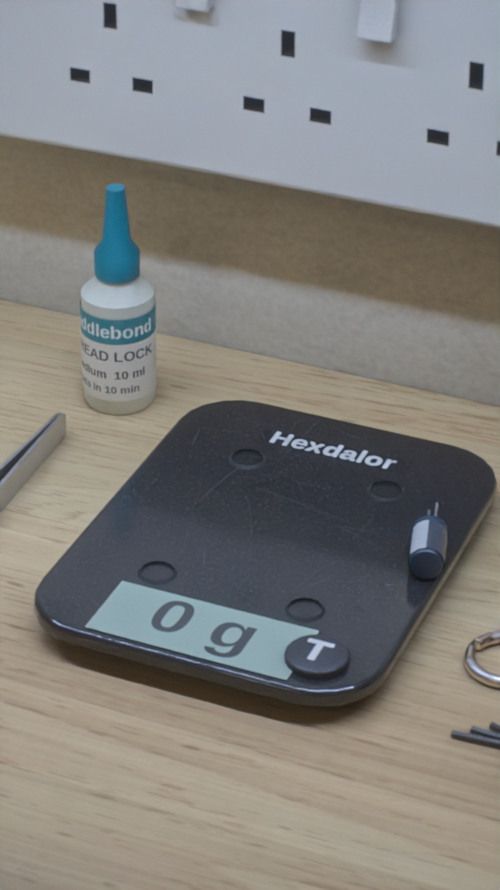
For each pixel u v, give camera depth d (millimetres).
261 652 620
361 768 596
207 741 606
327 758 600
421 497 687
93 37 716
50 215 792
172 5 699
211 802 585
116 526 673
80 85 727
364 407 754
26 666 633
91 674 631
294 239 757
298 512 680
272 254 763
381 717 615
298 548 664
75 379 769
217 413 728
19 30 726
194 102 713
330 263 756
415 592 645
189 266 779
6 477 700
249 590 646
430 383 763
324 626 631
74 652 639
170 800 585
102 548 663
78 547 664
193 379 769
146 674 631
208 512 680
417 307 751
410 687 626
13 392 761
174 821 578
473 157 684
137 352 737
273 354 783
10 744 604
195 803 584
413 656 638
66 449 731
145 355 740
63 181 783
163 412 751
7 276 813
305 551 663
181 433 718
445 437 738
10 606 658
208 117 714
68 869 562
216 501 685
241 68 701
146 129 725
